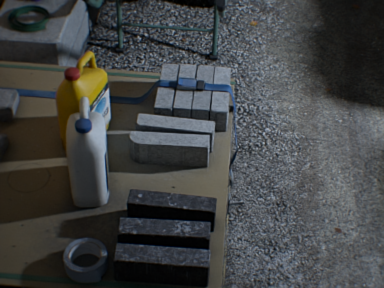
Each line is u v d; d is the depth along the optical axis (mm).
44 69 2405
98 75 2031
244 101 3047
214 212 1837
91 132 1794
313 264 2390
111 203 1951
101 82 2038
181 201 1857
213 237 1874
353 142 2871
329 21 3567
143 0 3651
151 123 2091
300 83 3159
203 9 3611
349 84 3170
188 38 3403
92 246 1792
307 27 3515
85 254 1812
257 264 2380
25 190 1975
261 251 2423
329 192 2650
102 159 1829
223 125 2182
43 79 2364
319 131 2914
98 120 1872
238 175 2699
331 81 3181
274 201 2605
